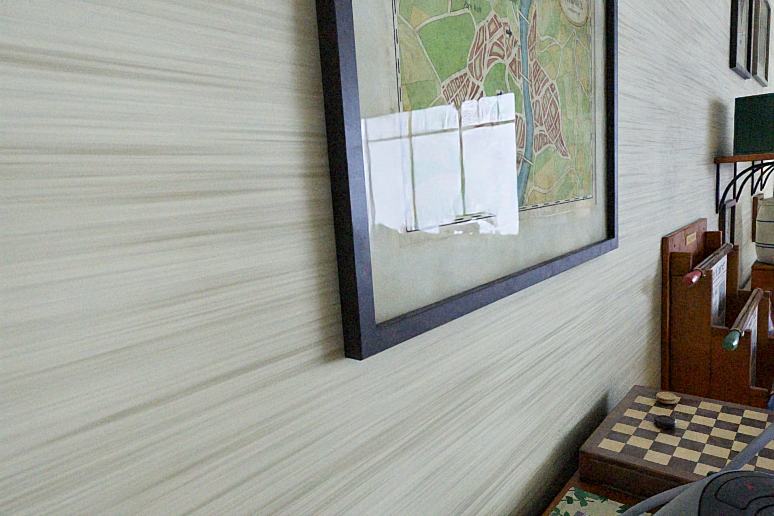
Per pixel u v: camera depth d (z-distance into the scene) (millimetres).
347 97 413
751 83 2471
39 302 276
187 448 343
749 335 1221
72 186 285
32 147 271
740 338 1234
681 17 1350
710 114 1716
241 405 374
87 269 293
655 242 1247
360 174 428
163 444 331
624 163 1038
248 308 375
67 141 283
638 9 1064
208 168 346
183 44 330
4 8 260
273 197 388
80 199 288
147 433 322
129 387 313
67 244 284
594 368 950
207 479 355
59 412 285
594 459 789
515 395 709
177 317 334
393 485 512
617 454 779
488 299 599
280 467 403
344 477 458
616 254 1022
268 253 386
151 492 326
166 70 322
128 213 308
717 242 1624
